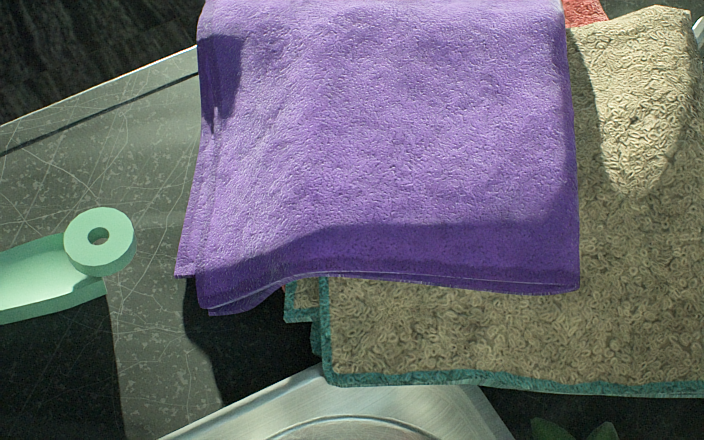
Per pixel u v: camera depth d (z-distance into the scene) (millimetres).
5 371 485
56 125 550
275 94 516
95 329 495
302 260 470
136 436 470
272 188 491
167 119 551
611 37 519
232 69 537
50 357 489
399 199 475
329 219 472
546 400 477
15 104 1641
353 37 518
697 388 464
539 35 517
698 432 469
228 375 484
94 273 491
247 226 492
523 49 514
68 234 495
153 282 506
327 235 470
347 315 466
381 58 512
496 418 453
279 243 476
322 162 486
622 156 491
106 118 552
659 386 466
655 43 510
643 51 510
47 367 486
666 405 475
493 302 469
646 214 480
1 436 471
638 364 469
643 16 519
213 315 497
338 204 475
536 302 472
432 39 517
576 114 505
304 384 461
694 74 501
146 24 1713
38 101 1643
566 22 553
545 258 466
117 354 489
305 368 485
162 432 471
